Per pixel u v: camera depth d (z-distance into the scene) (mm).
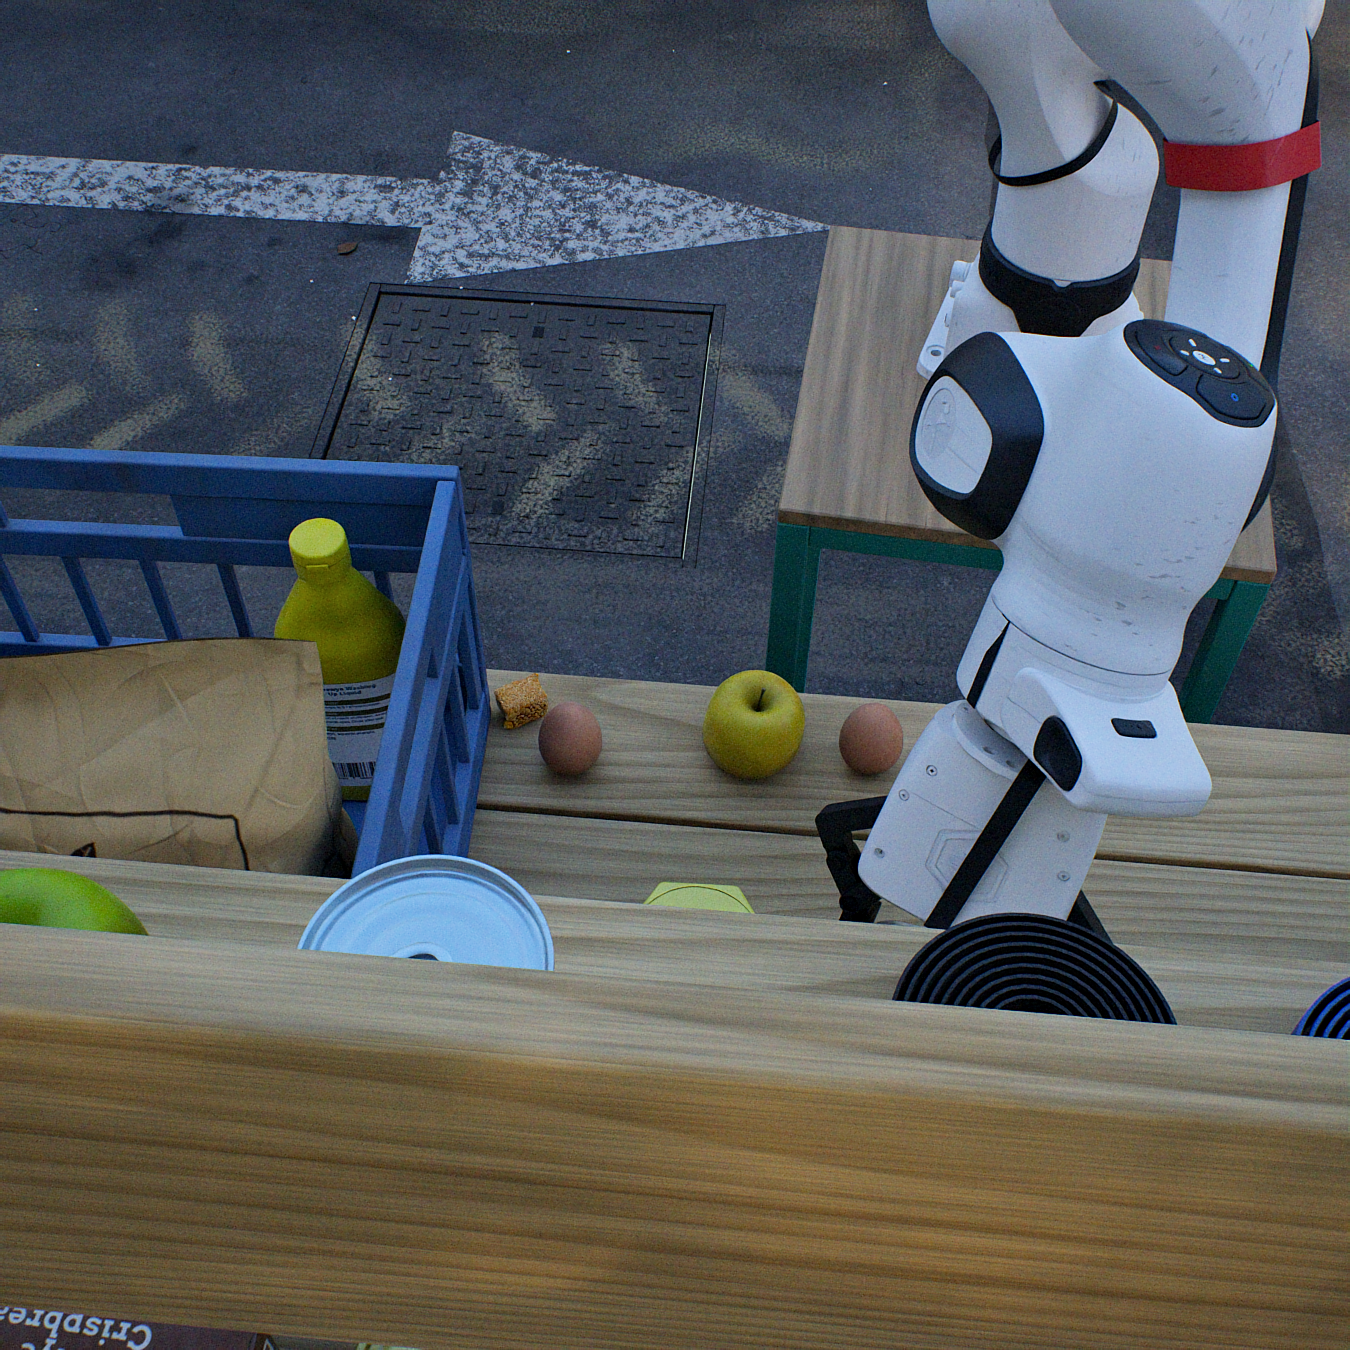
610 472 2434
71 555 978
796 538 1229
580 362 2600
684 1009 271
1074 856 724
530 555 2316
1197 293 761
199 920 509
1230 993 495
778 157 2977
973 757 721
